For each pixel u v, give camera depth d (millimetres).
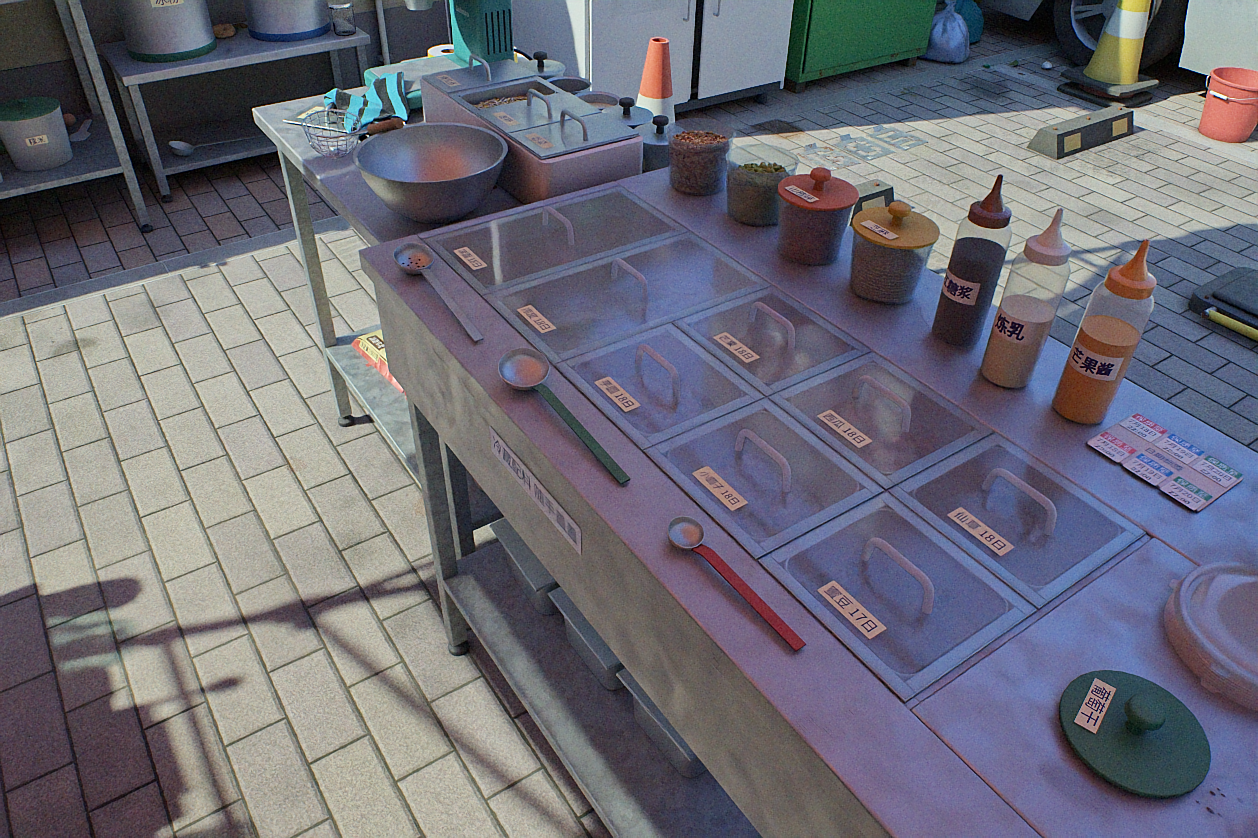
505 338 1073
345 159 1612
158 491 2096
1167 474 901
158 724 1628
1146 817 626
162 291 2779
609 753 1362
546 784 1556
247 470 2157
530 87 1654
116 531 1995
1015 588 788
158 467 2159
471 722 1646
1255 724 684
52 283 2806
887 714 688
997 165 3637
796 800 740
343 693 1688
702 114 4001
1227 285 2787
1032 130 3942
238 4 3409
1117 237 3173
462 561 1654
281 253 2973
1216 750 667
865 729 678
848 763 656
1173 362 2579
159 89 3407
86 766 1560
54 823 1479
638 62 3554
